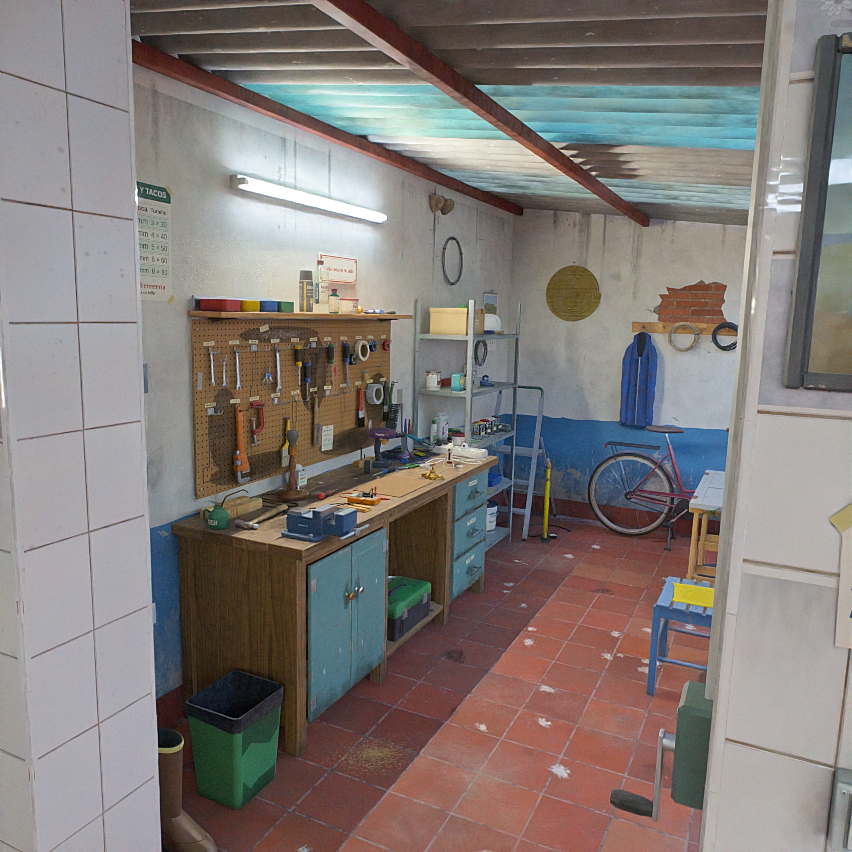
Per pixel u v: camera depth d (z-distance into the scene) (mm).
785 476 700
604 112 2700
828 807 722
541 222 5962
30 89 1211
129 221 1416
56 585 1343
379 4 1906
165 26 2258
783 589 715
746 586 730
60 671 1368
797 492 698
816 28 642
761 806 751
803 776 729
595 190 4040
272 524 2880
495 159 3845
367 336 4054
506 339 6184
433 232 4736
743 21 1695
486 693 3275
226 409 3064
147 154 2601
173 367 2806
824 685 709
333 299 3580
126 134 1392
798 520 700
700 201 4401
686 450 5684
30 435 1268
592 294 5839
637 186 4202
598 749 2872
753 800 754
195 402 2896
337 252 3752
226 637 2875
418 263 4584
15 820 1374
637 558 5158
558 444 6145
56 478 1323
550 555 5177
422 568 3998
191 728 2490
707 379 5546
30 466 1274
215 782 2488
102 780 1483
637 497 5508
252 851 2288
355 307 3708
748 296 825
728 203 4335
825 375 662
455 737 2929
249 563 2770
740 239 5319
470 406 4507
